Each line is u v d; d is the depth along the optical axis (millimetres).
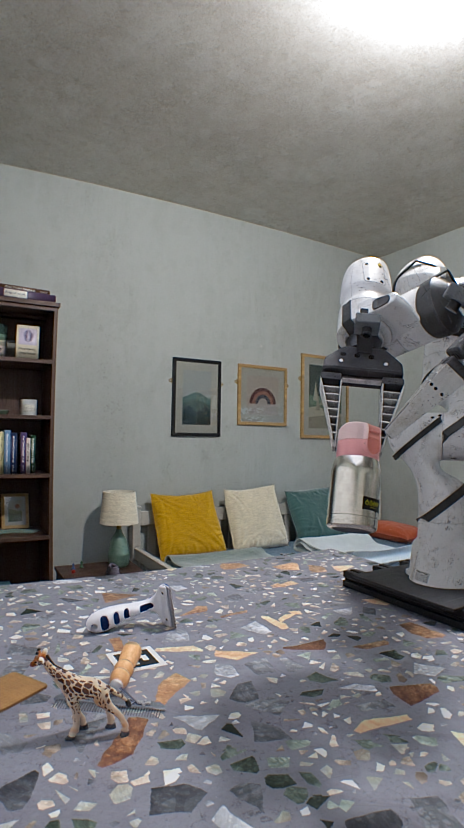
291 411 3495
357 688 710
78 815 445
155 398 2991
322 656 824
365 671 765
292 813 455
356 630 940
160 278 3012
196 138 2347
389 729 600
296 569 1395
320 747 566
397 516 3717
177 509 2868
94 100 2045
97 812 450
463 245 3241
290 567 1417
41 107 2081
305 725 614
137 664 784
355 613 1035
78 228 2761
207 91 1992
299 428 3529
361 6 1517
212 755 550
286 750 560
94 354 2807
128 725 587
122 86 1957
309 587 1224
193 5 1539
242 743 575
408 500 3630
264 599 1130
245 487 3300
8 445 2311
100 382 2824
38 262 2651
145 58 1794
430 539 1082
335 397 712
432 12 1519
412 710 644
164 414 3019
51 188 2682
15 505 2538
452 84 1868
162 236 3020
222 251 3232
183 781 502
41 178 2654
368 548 3011
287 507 3392
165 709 650
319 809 460
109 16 1582
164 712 642
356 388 3812
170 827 435
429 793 478
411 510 3602
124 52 1759
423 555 1093
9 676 711
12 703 636
